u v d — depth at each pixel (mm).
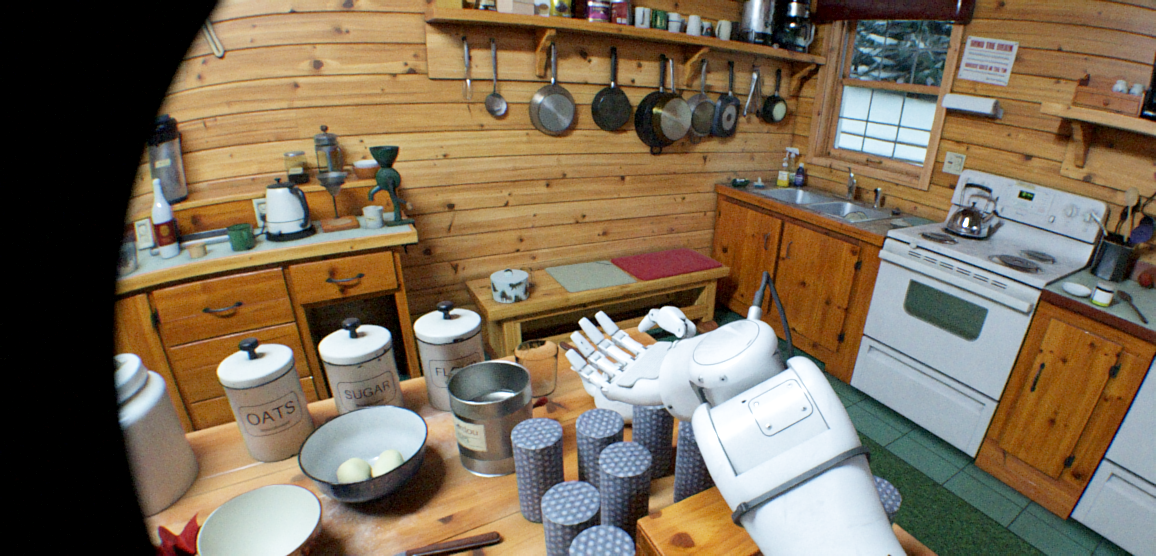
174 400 1570
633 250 3224
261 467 729
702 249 3569
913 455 2331
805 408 325
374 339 802
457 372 779
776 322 3239
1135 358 1668
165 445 612
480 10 1988
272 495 600
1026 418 2032
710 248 3610
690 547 537
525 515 704
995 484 2174
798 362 344
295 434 756
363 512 682
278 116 1867
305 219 1703
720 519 575
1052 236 2325
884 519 300
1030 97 2336
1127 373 1699
